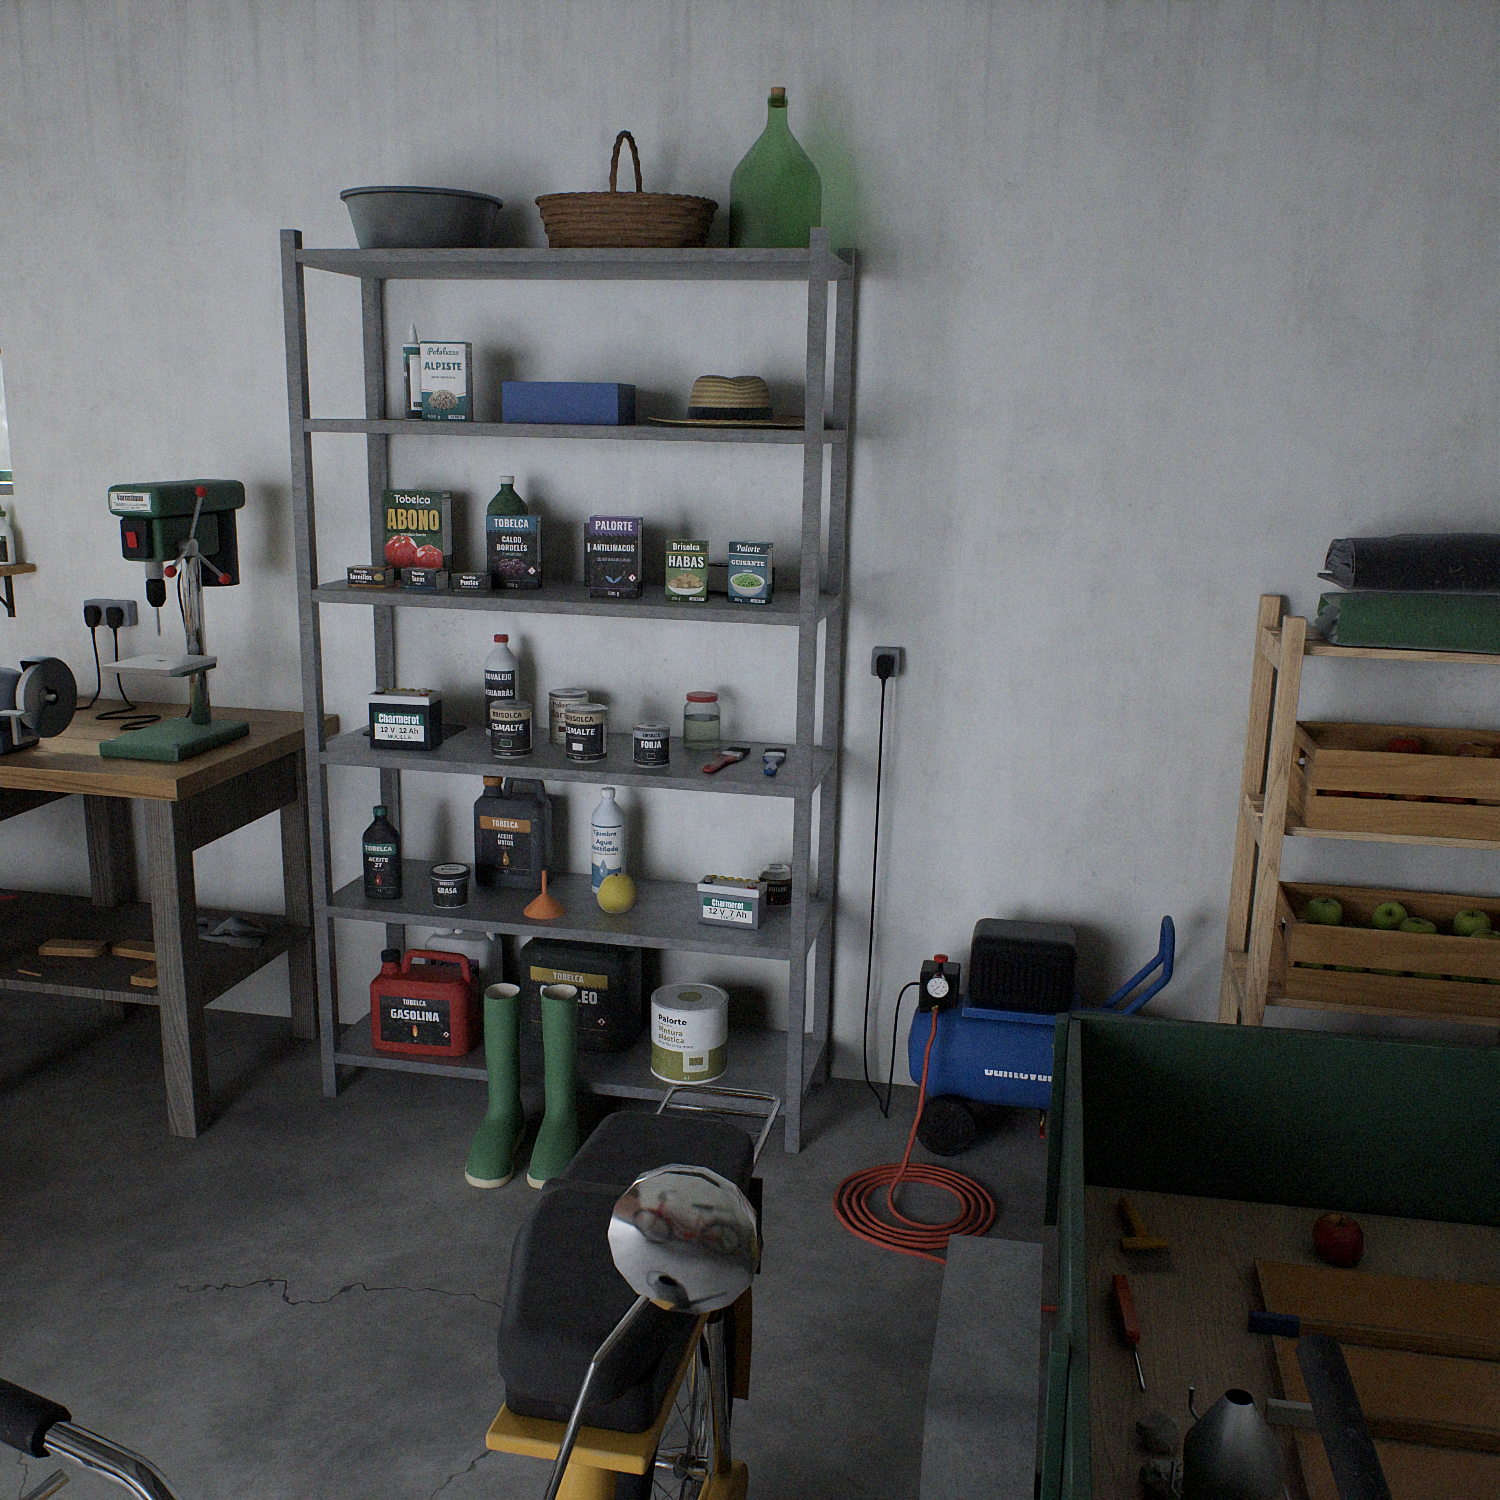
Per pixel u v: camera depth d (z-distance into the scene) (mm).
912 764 3554
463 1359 2621
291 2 3448
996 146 3207
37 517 3887
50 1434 964
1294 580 3282
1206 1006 3539
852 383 3382
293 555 3761
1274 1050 2371
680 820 3708
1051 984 3309
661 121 3338
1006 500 3370
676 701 3640
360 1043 3635
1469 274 3075
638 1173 1707
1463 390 3126
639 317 3447
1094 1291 2168
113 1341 2647
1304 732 3129
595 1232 1582
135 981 3441
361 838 3903
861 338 3356
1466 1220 2363
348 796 3883
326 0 3431
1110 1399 1924
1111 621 3383
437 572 3345
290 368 3208
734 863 3704
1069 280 3238
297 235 3152
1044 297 3256
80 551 3883
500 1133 3279
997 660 3456
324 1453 2376
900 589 3465
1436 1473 1754
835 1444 2425
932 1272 2922
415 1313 2751
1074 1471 1363
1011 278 3261
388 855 3523
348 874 3935
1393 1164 2369
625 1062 3562
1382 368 3149
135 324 3709
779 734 3605
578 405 3181
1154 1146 2444
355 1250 2953
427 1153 3345
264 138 3534
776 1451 2405
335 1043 3581
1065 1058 2396
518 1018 3315
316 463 3693
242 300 3637
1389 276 3107
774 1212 3130
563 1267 1515
